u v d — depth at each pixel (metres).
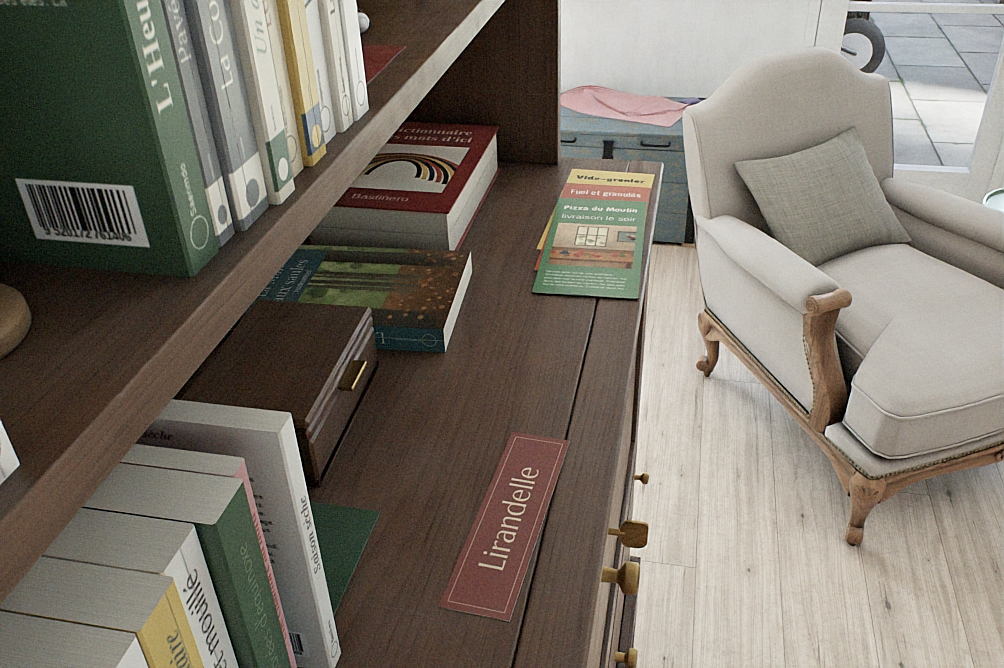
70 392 0.277
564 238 0.935
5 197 0.332
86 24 0.286
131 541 0.356
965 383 1.961
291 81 0.398
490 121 1.090
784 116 2.438
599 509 0.609
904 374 1.966
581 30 3.508
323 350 0.673
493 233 0.955
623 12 3.437
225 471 0.389
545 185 1.053
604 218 0.971
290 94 0.398
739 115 2.408
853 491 2.040
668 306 3.069
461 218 0.939
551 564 0.570
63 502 0.254
